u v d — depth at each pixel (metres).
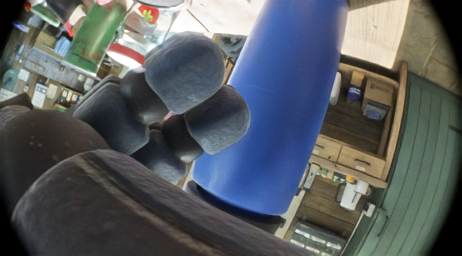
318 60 0.128
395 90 1.246
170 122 0.060
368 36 0.187
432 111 0.982
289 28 0.129
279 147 0.123
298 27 0.128
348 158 1.155
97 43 0.336
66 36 2.949
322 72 0.130
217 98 0.058
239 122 0.060
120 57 0.276
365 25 0.174
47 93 2.982
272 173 0.122
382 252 0.947
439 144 0.911
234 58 2.224
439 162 0.886
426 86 1.046
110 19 0.338
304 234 1.460
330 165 1.185
